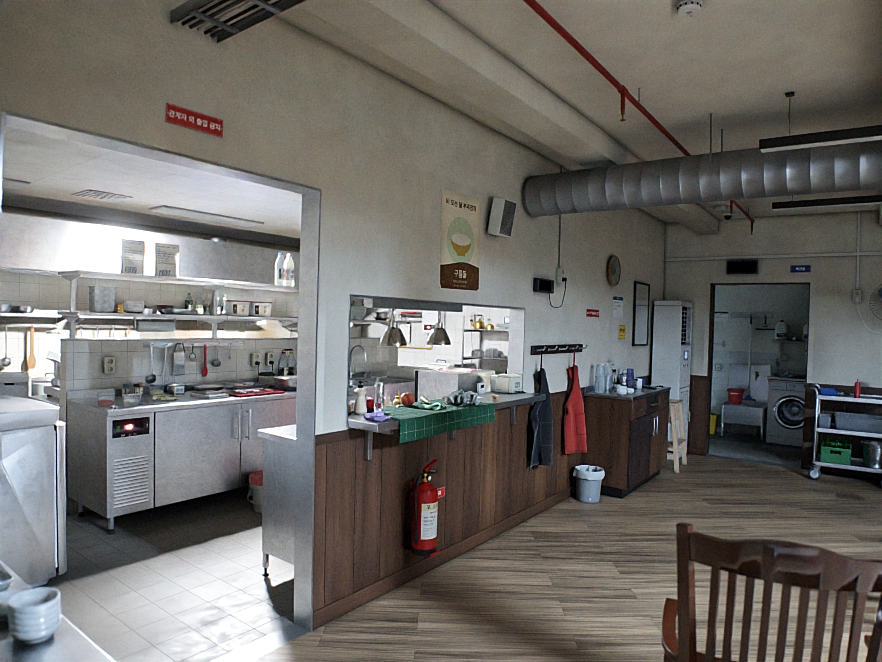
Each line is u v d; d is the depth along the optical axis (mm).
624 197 3830
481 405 3539
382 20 2198
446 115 3492
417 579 3374
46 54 1777
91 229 5829
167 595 3039
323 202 2744
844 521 4492
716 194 3521
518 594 3212
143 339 4602
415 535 3200
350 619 2883
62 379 4188
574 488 5179
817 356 6188
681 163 3599
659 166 3680
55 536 3105
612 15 2395
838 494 5261
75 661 1026
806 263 6254
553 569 3560
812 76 2857
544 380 4430
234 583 3226
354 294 2928
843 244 6041
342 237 2849
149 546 3686
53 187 5030
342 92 2813
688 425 7002
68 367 4157
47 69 1783
